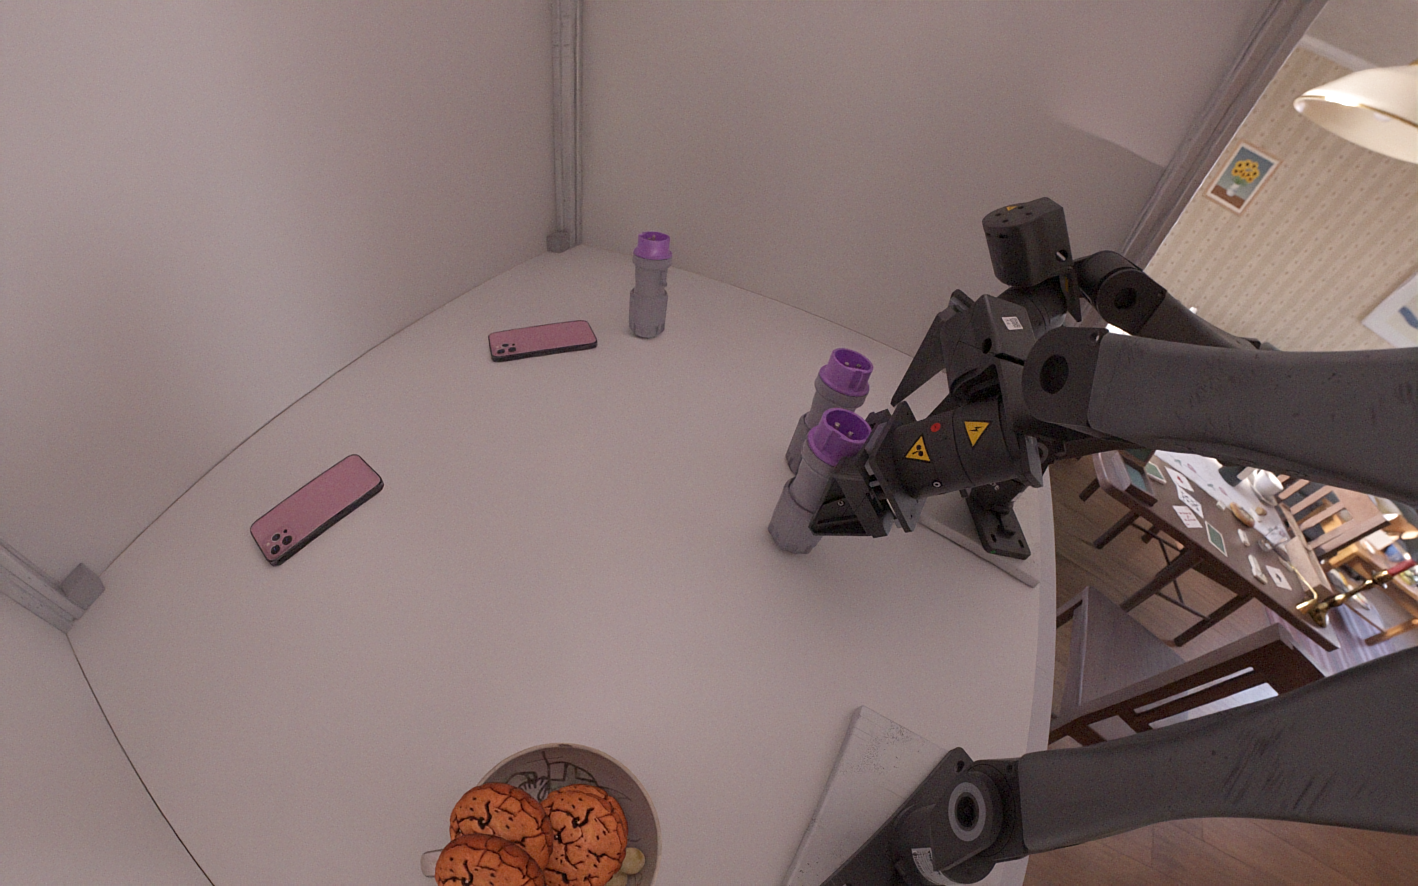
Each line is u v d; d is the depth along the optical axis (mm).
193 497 527
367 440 583
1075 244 469
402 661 422
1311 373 75
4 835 148
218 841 315
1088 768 168
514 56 567
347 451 572
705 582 481
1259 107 1120
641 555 496
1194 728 124
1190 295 2062
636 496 540
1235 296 1839
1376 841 796
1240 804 92
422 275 713
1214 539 690
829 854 328
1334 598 537
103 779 278
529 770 344
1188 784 114
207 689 390
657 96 641
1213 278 1881
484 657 429
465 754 380
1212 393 113
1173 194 324
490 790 276
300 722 383
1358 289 1253
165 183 321
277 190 433
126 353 381
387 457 566
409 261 674
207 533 494
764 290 841
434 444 579
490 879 235
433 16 426
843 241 689
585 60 633
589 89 677
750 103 585
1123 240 418
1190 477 810
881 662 437
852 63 465
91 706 348
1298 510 902
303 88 374
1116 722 766
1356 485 70
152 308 384
